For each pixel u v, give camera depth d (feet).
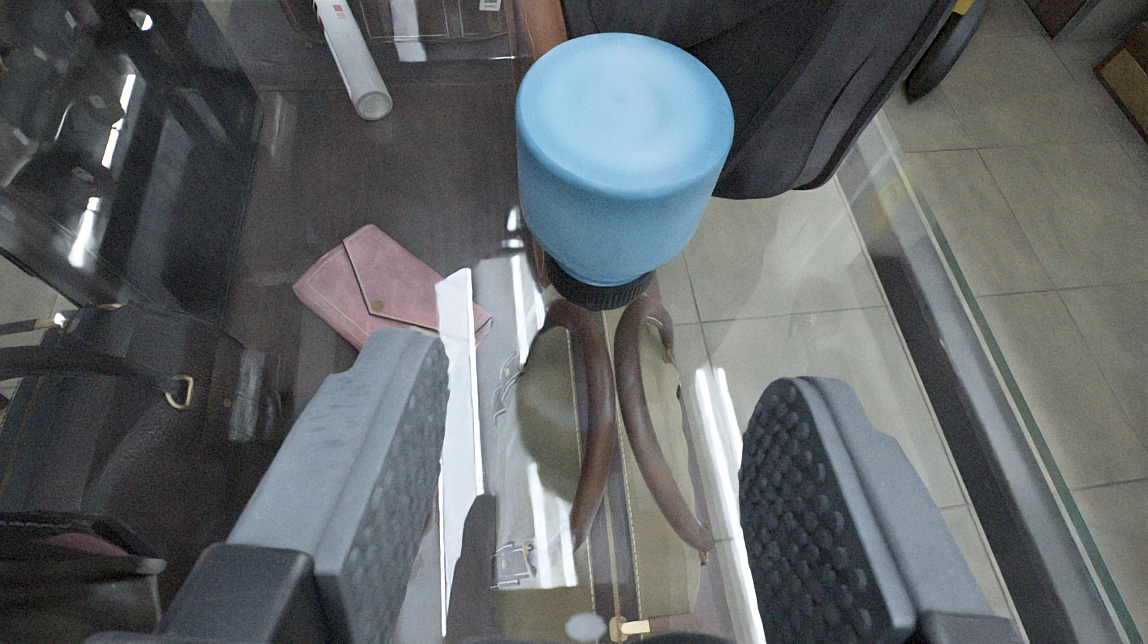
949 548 0.244
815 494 0.289
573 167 0.396
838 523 0.261
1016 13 4.627
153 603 0.471
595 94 0.430
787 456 0.324
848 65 0.482
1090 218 3.698
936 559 0.238
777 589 0.318
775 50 0.474
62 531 0.441
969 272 3.433
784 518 0.322
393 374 0.287
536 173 0.420
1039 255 3.531
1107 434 3.026
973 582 0.233
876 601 0.229
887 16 0.440
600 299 0.575
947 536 0.249
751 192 0.627
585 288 0.558
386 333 0.312
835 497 0.270
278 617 0.186
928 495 0.267
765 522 0.347
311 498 0.223
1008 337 3.249
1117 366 3.218
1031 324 3.300
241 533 0.210
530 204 0.464
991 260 3.486
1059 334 3.284
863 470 0.272
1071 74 4.335
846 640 0.243
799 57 0.459
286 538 0.209
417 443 0.299
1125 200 3.792
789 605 0.301
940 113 4.037
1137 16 4.400
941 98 4.108
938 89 4.149
